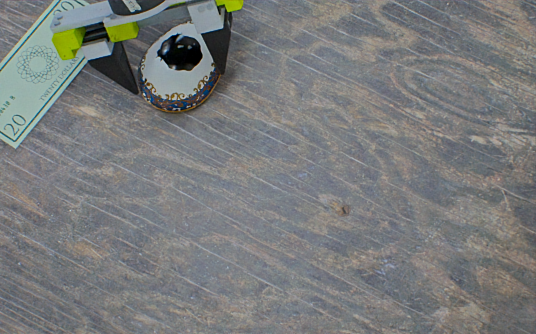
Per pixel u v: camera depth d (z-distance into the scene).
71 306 0.824
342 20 0.917
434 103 0.890
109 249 0.840
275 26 0.914
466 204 0.858
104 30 0.827
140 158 0.868
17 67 0.895
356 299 0.829
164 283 0.831
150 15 0.788
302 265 0.838
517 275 0.838
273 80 0.895
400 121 0.884
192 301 0.826
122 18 0.789
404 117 0.885
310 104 0.888
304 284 0.833
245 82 0.894
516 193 0.862
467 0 0.926
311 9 0.920
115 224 0.848
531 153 0.875
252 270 0.836
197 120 0.881
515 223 0.853
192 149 0.872
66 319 0.820
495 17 0.920
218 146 0.873
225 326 0.820
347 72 0.899
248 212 0.853
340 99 0.890
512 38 0.913
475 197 0.860
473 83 0.897
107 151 0.870
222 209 0.854
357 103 0.889
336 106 0.888
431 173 0.867
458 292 0.832
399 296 0.830
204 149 0.872
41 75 0.893
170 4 0.796
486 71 0.901
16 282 0.830
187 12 0.801
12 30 0.909
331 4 0.922
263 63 0.901
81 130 0.877
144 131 0.877
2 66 0.895
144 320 0.821
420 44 0.910
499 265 0.840
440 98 0.892
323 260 0.840
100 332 0.817
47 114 0.881
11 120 0.878
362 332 0.820
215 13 0.796
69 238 0.843
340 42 0.909
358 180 0.864
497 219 0.854
